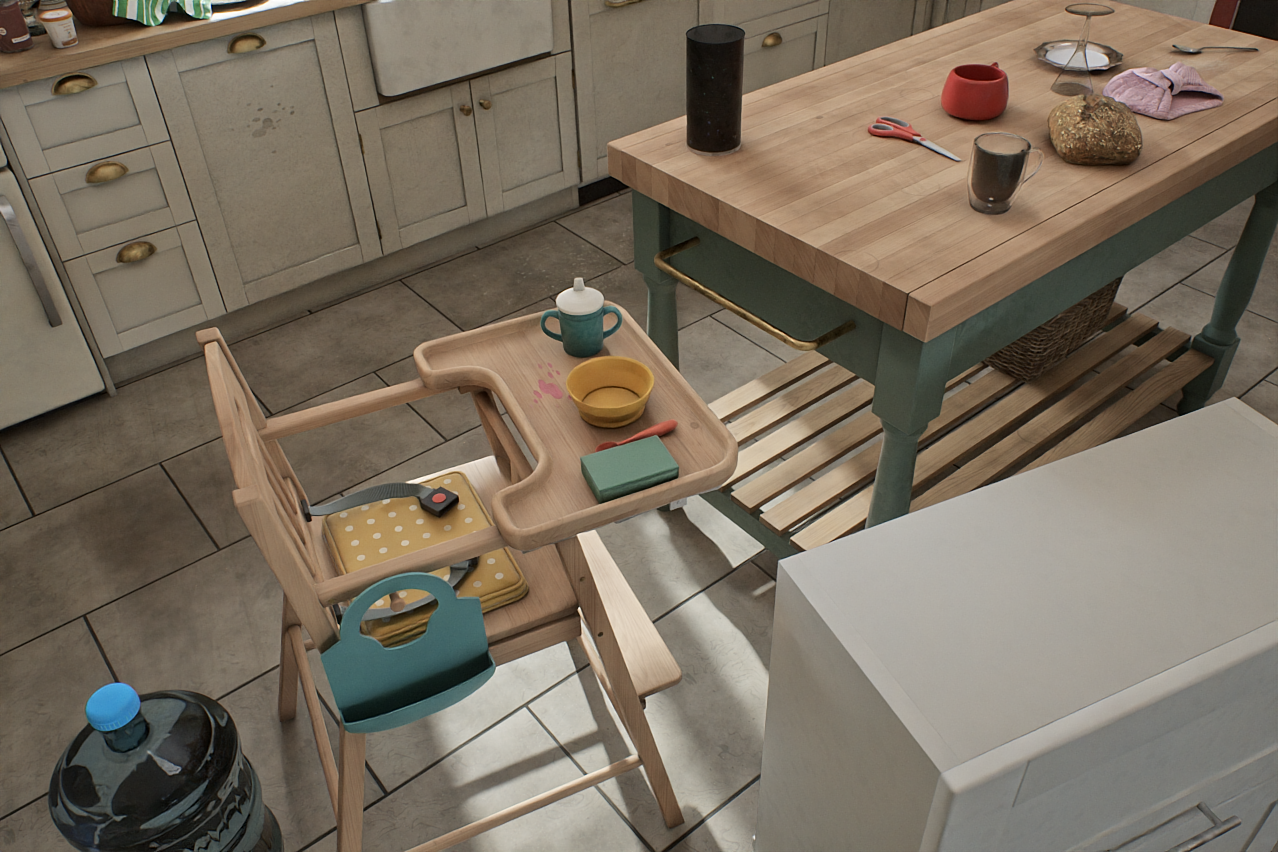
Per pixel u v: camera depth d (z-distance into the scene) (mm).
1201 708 1167
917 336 1490
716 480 1402
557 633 1515
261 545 1192
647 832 1814
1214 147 1822
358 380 2901
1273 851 1756
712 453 1444
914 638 1171
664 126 1961
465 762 1933
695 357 2945
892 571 1252
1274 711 1300
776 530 2106
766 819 1591
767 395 2463
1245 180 2120
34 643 2187
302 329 3115
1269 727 1328
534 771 1914
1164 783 1282
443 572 1522
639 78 3512
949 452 2272
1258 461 1390
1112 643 1158
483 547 1347
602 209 3678
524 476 1509
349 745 1413
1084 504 1334
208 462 2639
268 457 1478
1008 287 1564
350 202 3050
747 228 1691
